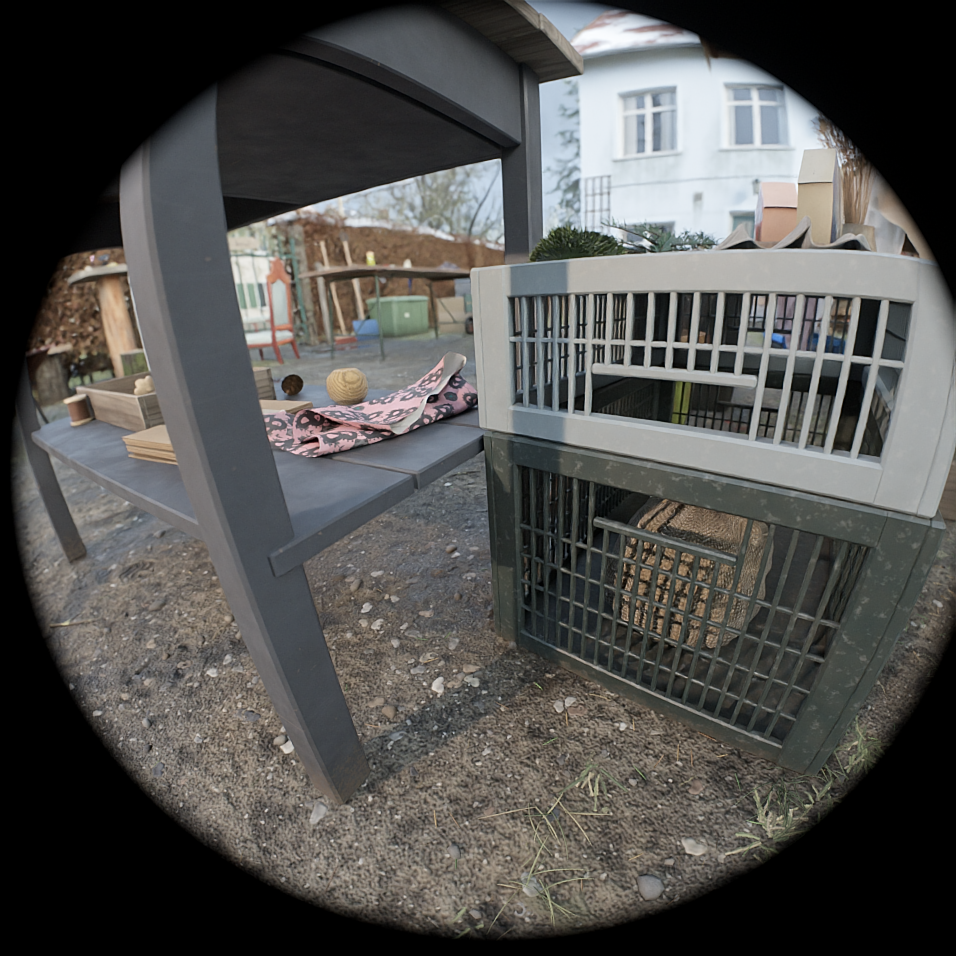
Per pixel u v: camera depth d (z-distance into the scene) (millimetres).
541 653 528
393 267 3330
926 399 222
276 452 455
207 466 223
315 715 318
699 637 382
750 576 485
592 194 8101
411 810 357
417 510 929
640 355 760
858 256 223
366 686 496
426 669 520
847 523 274
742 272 269
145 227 174
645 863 301
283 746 417
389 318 5818
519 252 535
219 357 219
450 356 629
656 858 304
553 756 406
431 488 1037
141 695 465
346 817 349
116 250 3283
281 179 535
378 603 643
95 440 554
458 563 734
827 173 356
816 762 338
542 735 429
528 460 433
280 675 286
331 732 336
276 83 277
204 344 210
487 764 401
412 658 538
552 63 445
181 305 196
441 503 957
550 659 521
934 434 224
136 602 641
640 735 420
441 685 496
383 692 488
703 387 1559
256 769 389
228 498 236
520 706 465
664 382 887
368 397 708
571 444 404
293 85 287
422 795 371
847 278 232
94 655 519
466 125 414
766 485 305
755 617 554
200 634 577
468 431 498
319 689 319
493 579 533
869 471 257
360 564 743
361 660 536
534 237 530
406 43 291
